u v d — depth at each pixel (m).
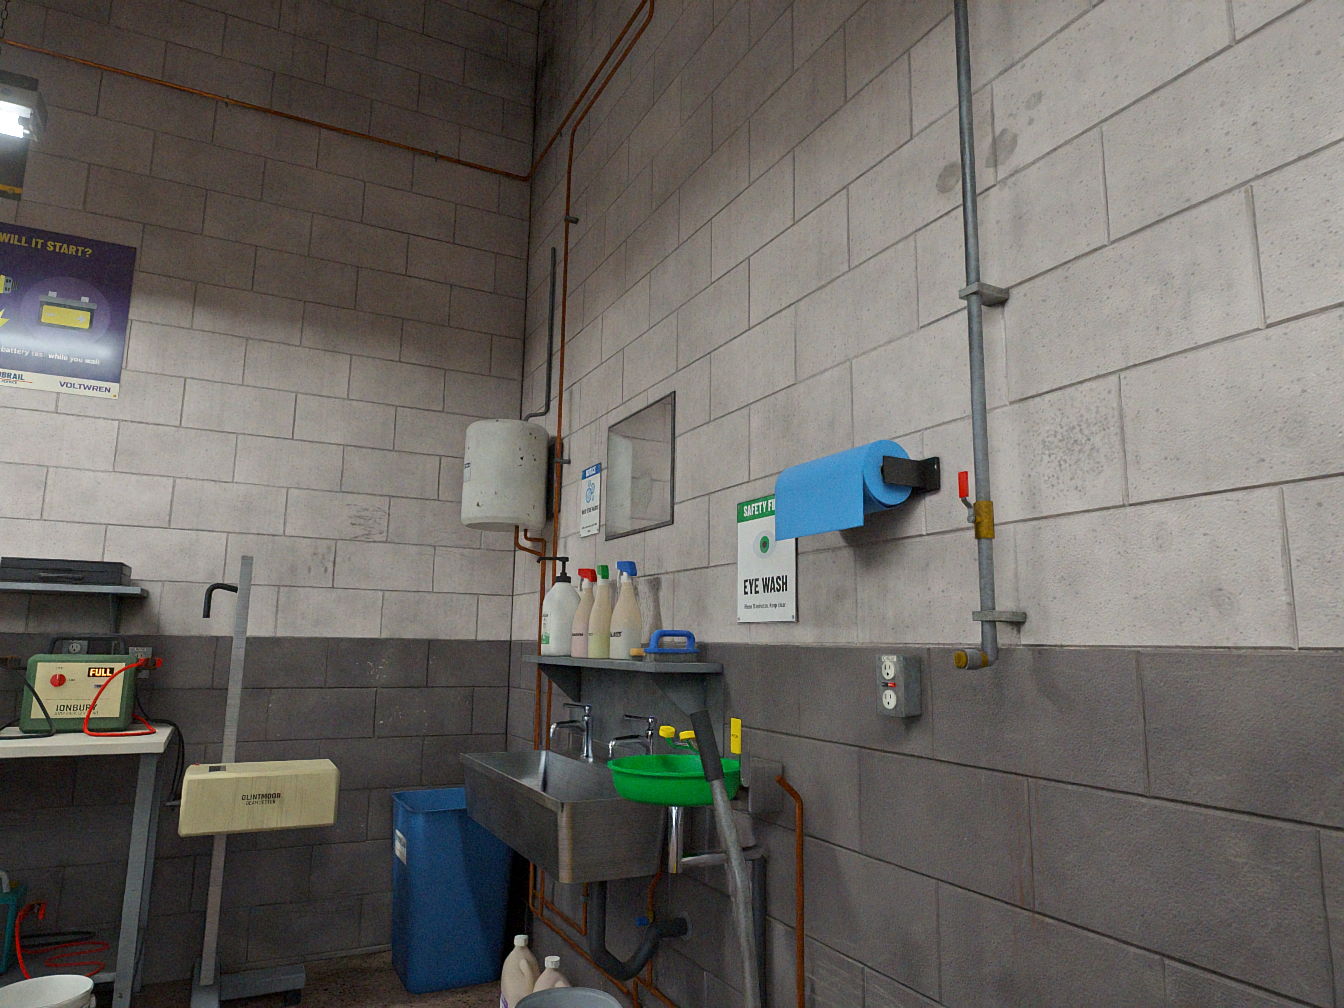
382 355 3.712
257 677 3.323
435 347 3.823
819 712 1.806
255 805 2.675
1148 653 1.175
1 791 2.924
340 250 3.693
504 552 3.835
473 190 4.010
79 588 2.854
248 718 3.290
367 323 3.702
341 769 3.412
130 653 3.109
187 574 3.263
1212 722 1.091
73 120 3.303
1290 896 0.996
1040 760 1.313
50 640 2.847
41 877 2.940
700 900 2.167
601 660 2.387
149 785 2.606
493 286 3.988
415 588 3.638
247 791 2.670
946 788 1.476
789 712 1.901
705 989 2.113
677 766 1.989
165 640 3.202
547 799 2.056
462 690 3.669
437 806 3.463
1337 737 0.968
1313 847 0.982
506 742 3.735
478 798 2.638
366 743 3.467
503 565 3.825
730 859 1.336
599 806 2.034
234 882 3.194
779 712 1.935
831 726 1.766
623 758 1.932
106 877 3.022
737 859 1.332
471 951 3.078
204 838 3.171
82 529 3.132
